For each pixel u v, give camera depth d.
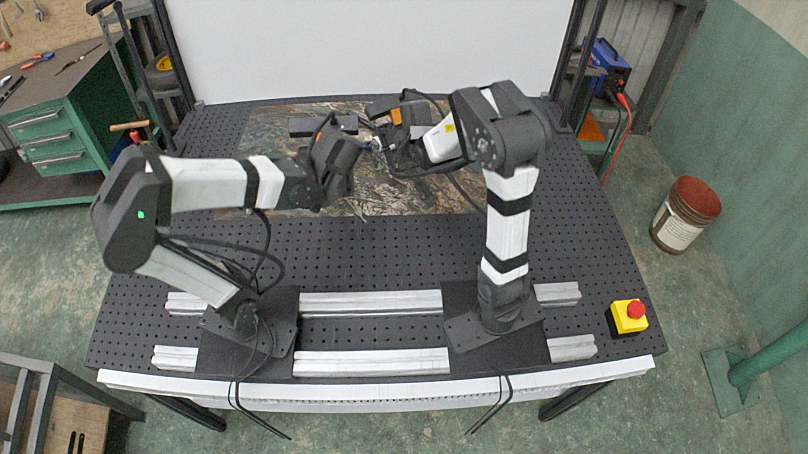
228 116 1.209
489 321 0.688
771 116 1.396
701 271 1.801
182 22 0.998
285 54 1.142
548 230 0.943
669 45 1.966
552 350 0.708
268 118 1.197
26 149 1.456
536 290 0.792
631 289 0.840
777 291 1.413
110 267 0.367
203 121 1.194
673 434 1.286
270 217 0.942
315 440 1.303
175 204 0.412
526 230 0.571
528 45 1.160
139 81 1.905
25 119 1.308
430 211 0.968
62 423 1.041
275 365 0.670
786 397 1.256
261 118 1.197
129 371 0.674
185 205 0.427
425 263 0.874
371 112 0.809
